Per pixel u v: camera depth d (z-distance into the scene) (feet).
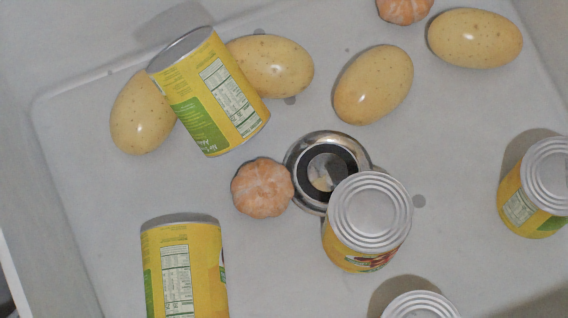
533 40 3.462
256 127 3.171
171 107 3.186
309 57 3.308
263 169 3.221
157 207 3.317
